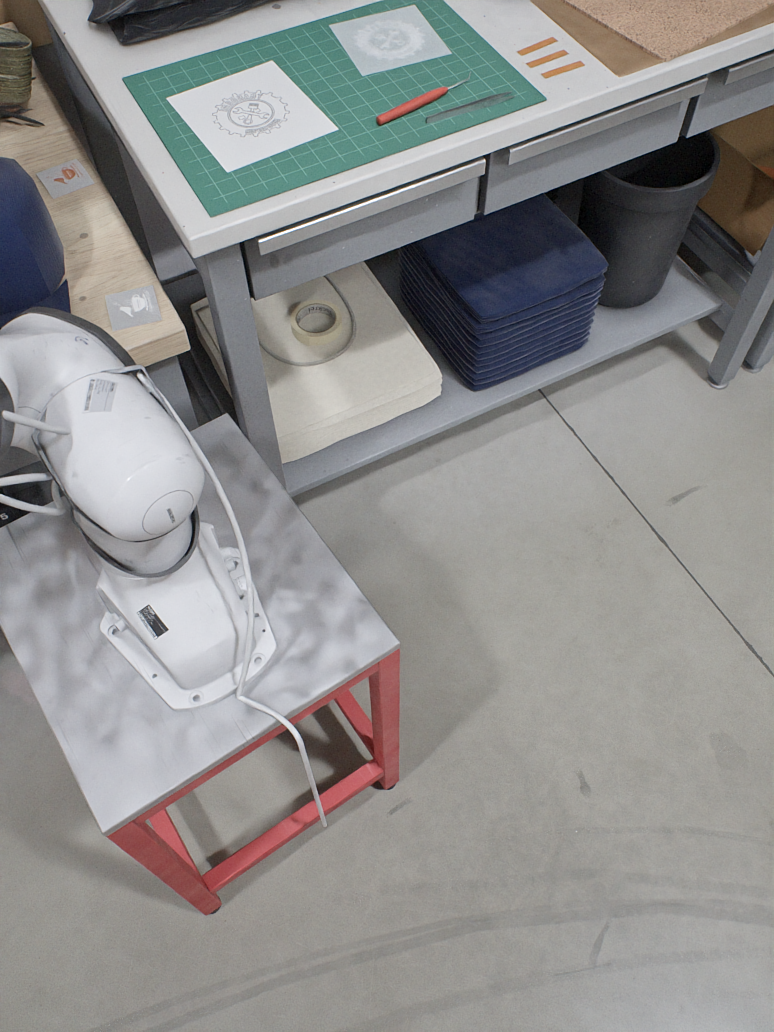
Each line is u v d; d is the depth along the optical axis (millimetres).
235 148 1047
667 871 1460
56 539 1108
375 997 1369
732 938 1407
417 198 1089
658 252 1726
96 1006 1369
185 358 1839
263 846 1360
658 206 1606
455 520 1829
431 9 1202
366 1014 1357
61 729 977
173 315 1074
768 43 1179
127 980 1387
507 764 1557
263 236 1027
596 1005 1360
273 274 1109
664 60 1131
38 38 1481
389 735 1283
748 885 1448
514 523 1823
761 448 1916
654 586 1740
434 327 1780
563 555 1781
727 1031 1340
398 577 1759
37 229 1028
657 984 1374
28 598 1064
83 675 1011
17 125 1279
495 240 1676
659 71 1124
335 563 1084
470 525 1822
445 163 1065
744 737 1578
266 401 1271
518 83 1109
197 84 1118
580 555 1780
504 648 1674
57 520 1123
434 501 1855
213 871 1342
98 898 1451
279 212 1001
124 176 1651
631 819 1505
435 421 1715
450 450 1925
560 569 1764
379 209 1073
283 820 1381
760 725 1589
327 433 1655
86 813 1523
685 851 1476
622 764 1554
